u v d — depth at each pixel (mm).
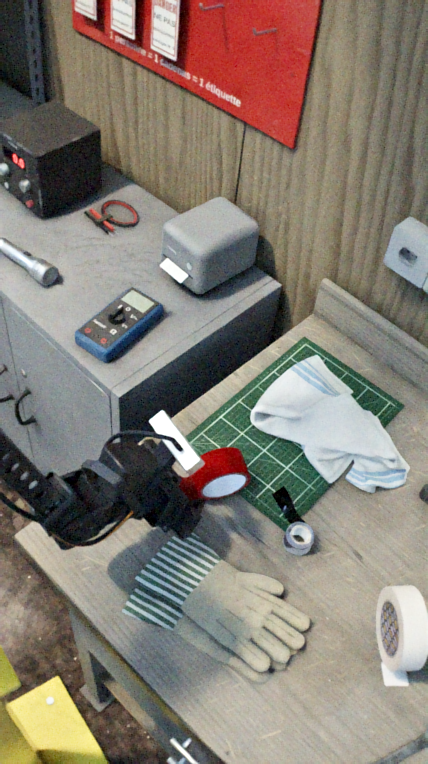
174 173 1578
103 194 1634
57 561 1063
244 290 1466
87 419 1440
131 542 1093
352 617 1043
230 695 958
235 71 1268
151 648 992
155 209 1612
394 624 1013
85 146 1509
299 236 1400
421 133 1073
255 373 1328
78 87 1661
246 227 1394
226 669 981
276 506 1150
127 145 1647
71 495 839
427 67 1002
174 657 986
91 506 913
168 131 1513
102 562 1068
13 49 1774
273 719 941
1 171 1535
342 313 1376
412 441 1257
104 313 1344
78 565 1062
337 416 1240
